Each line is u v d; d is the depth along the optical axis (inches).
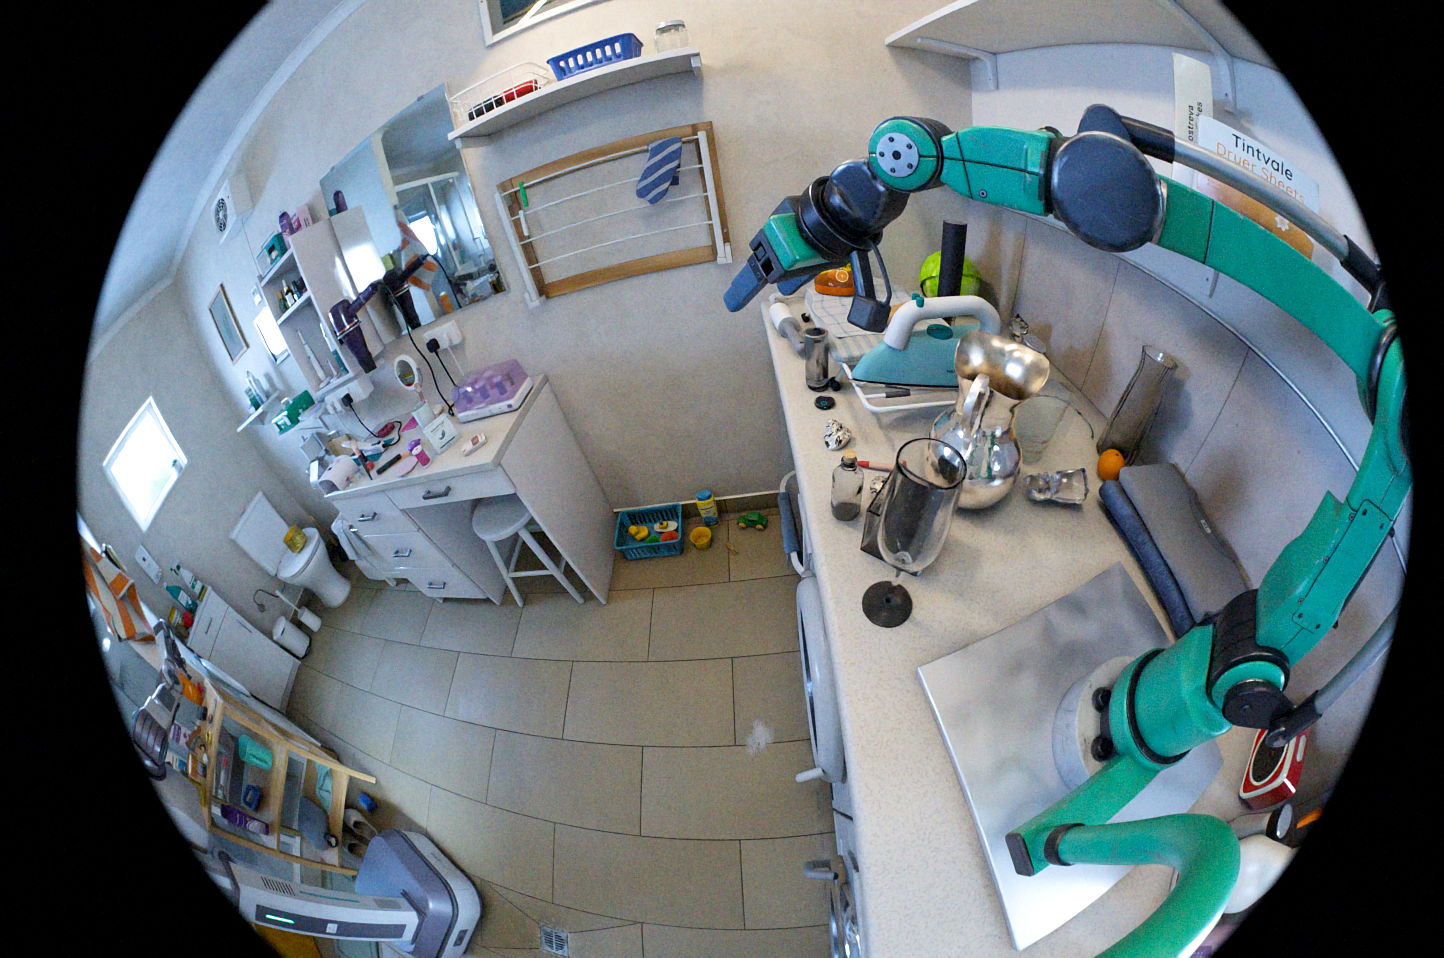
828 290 32.58
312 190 20.95
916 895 7.39
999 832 7.98
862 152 30.69
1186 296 11.86
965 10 11.02
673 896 27.11
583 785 37.49
